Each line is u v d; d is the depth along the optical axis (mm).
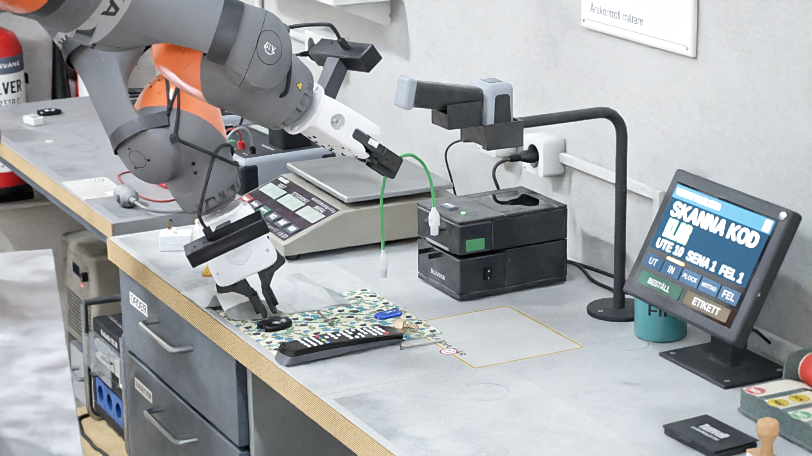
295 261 3240
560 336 2851
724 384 2633
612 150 3081
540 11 3221
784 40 2646
